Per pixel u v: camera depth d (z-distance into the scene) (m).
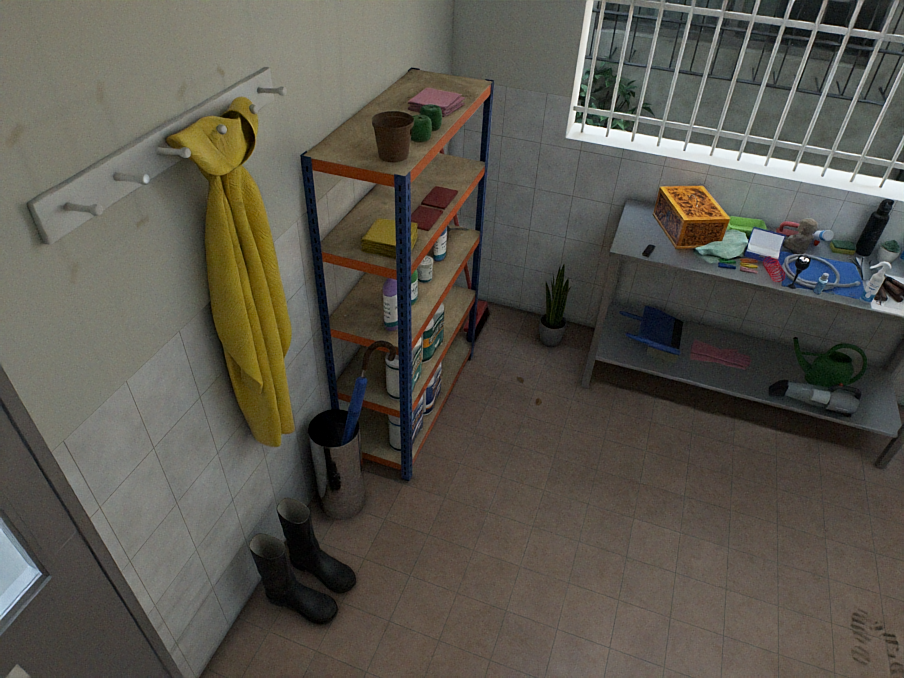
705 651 2.375
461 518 2.783
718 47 4.072
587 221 3.375
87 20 1.192
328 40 2.012
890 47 3.986
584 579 2.584
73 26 1.167
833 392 2.965
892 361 3.188
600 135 3.176
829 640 2.413
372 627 2.413
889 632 2.440
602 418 3.243
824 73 4.206
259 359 1.884
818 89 4.076
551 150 3.207
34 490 1.361
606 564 2.636
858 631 2.441
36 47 1.110
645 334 3.336
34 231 1.202
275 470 2.427
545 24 2.855
